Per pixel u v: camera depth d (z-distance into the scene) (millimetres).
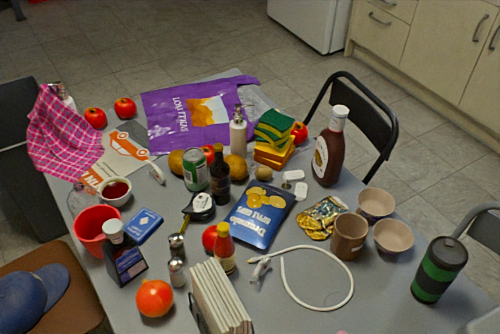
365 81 2907
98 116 1370
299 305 997
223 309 826
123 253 961
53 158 1305
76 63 3001
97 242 1003
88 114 1368
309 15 3007
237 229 1103
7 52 3081
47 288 1304
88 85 2829
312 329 959
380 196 1186
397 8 2566
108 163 1295
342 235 1015
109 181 1187
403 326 967
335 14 2879
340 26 2964
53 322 1260
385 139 1469
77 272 1372
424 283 953
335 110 1108
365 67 3023
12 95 1892
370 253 1097
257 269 992
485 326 790
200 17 3482
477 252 1988
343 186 1252
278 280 1040
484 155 2429
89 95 2756
